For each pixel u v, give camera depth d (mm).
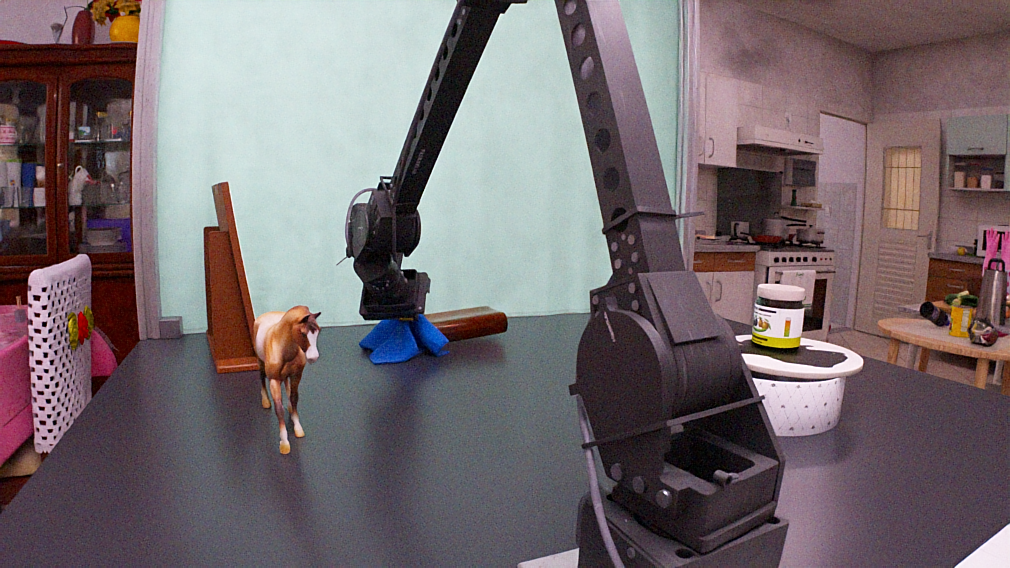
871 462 529
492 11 510
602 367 331
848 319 5383
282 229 1075
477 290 1252
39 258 2317
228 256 818
